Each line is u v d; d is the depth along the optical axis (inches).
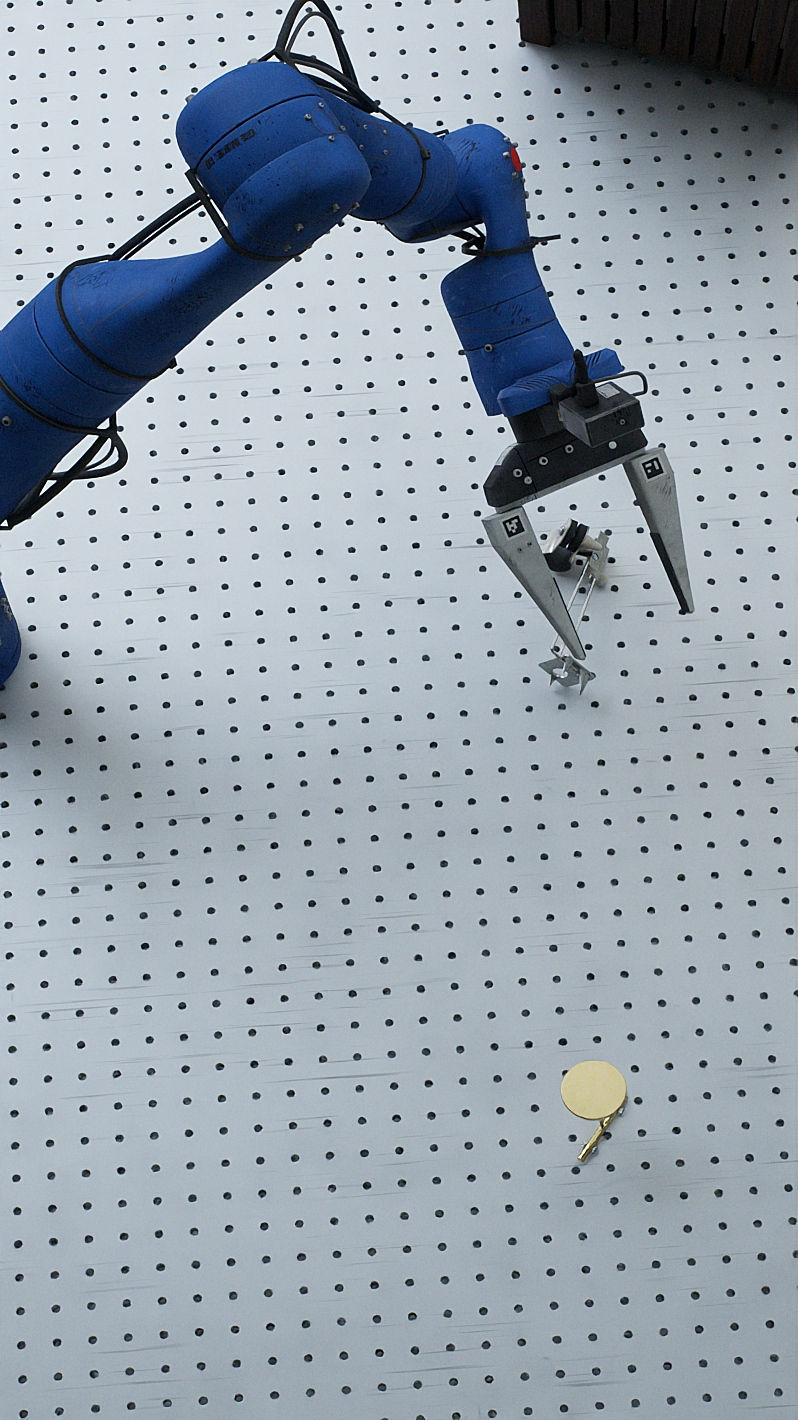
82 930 91.58
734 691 94.37
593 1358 86.69
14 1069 89.97
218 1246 87.96
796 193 101.07
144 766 93.55
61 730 94.02
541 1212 88.28
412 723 94.04
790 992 90.72
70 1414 86.19
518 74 102.88
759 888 91.95
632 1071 90.33
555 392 84.14
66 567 96.09
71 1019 90.54
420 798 93.11
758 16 100.47
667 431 97.78
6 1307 87.34
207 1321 87.15
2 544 96.41
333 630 95.23
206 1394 86.38
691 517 96.62
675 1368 86.57
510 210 85.12
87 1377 86.57
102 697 94.42
